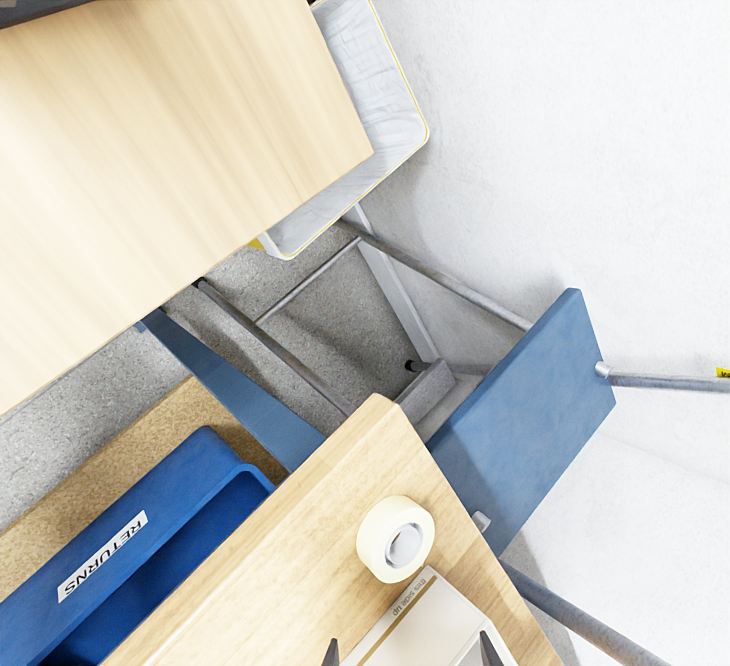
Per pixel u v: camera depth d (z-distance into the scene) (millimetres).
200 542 998
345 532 333
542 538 988
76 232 242
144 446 903
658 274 706
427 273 981
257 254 1181
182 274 274
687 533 873
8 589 825
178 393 919
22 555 827
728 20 461
